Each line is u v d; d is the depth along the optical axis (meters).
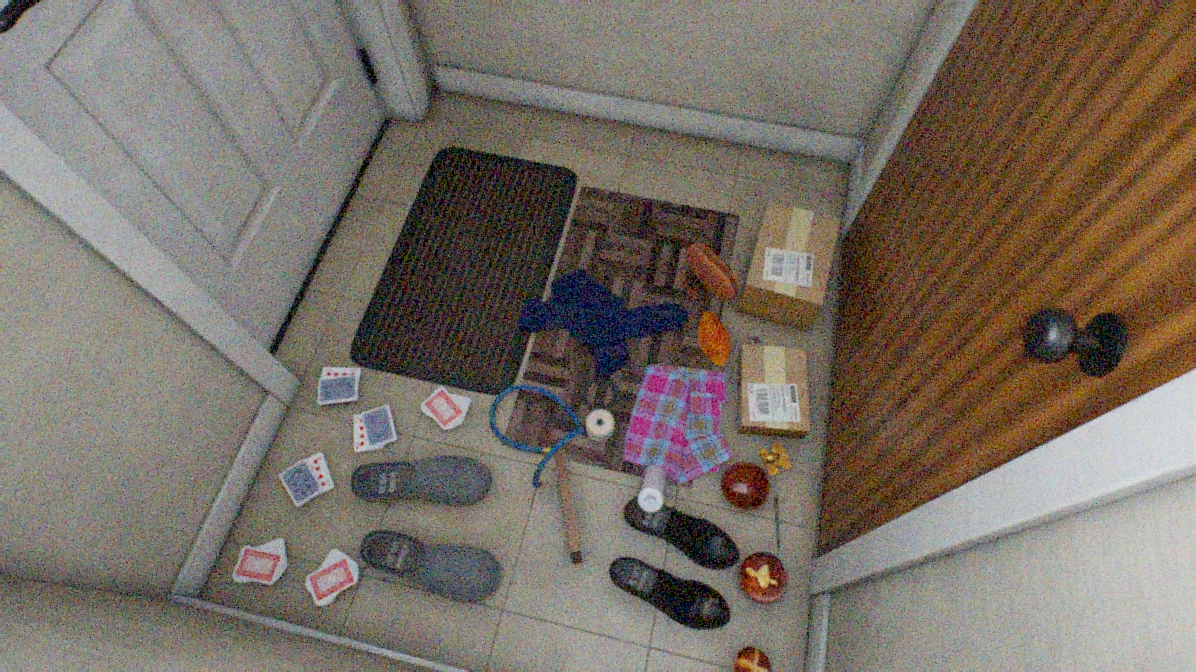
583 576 1.411
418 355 1.630
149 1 1.114
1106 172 0.683
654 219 1.812
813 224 1.640
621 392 1.591
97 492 1.090
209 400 1.312
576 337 1.646
